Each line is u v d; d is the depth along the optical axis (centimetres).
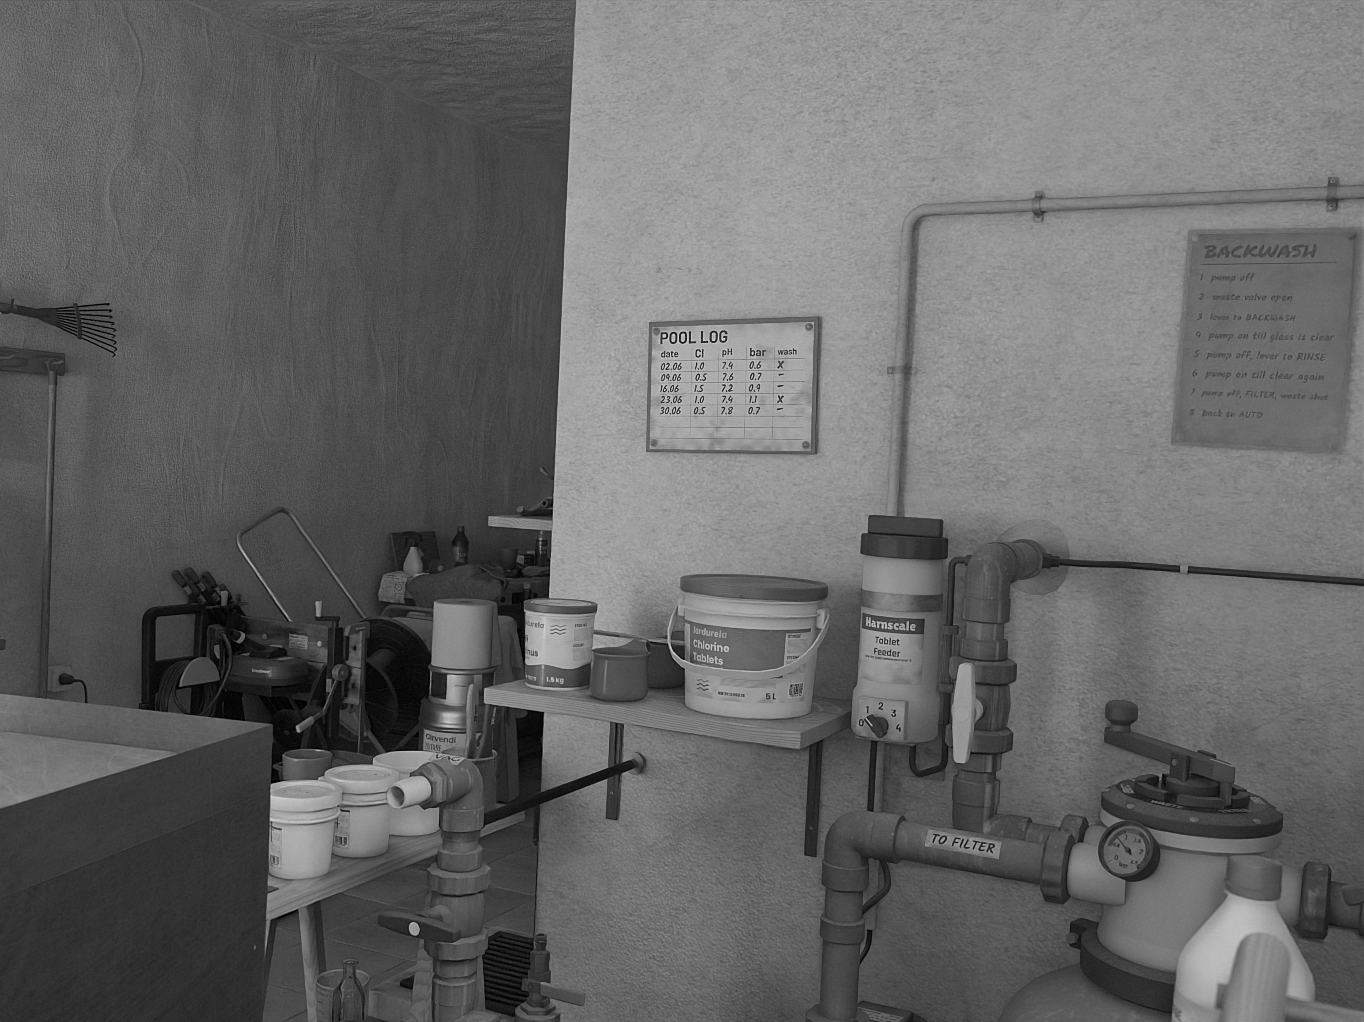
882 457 214.1
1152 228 195.5
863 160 215.0
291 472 511.4
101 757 126.4
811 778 218.8
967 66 207.5
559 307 673.2
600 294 236.8
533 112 570.8
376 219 542.9
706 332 226.5
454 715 481.6
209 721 129.0
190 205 458.4
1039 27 202.5
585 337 238.2
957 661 178.2
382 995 268.0
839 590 217.4
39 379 411.5
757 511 223.6
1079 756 200.7
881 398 214.0
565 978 241.6
